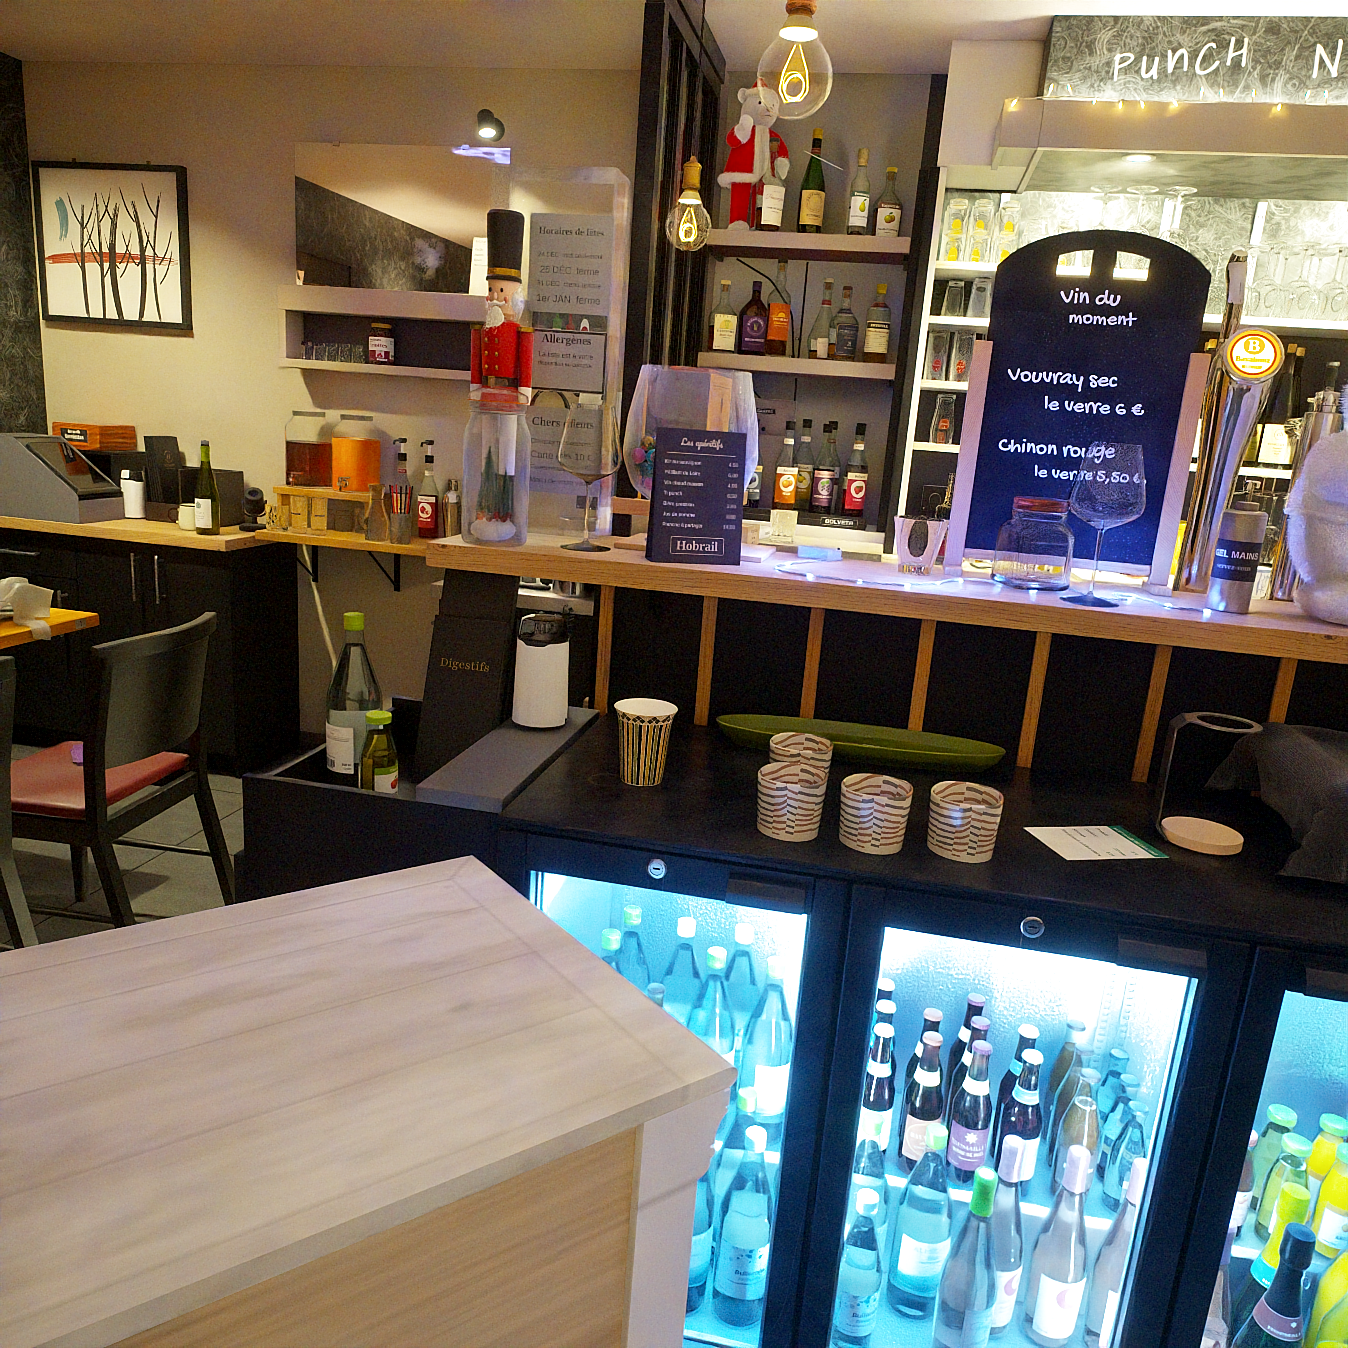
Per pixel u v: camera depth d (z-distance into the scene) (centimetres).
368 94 362.7
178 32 340.6
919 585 167.7
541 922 89.9
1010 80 295.4
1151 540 178.4
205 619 254.5
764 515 343.3
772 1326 143.2
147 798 254.5
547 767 158.2
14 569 385.1
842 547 317.7
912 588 163.9
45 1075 65.8
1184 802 159.3
